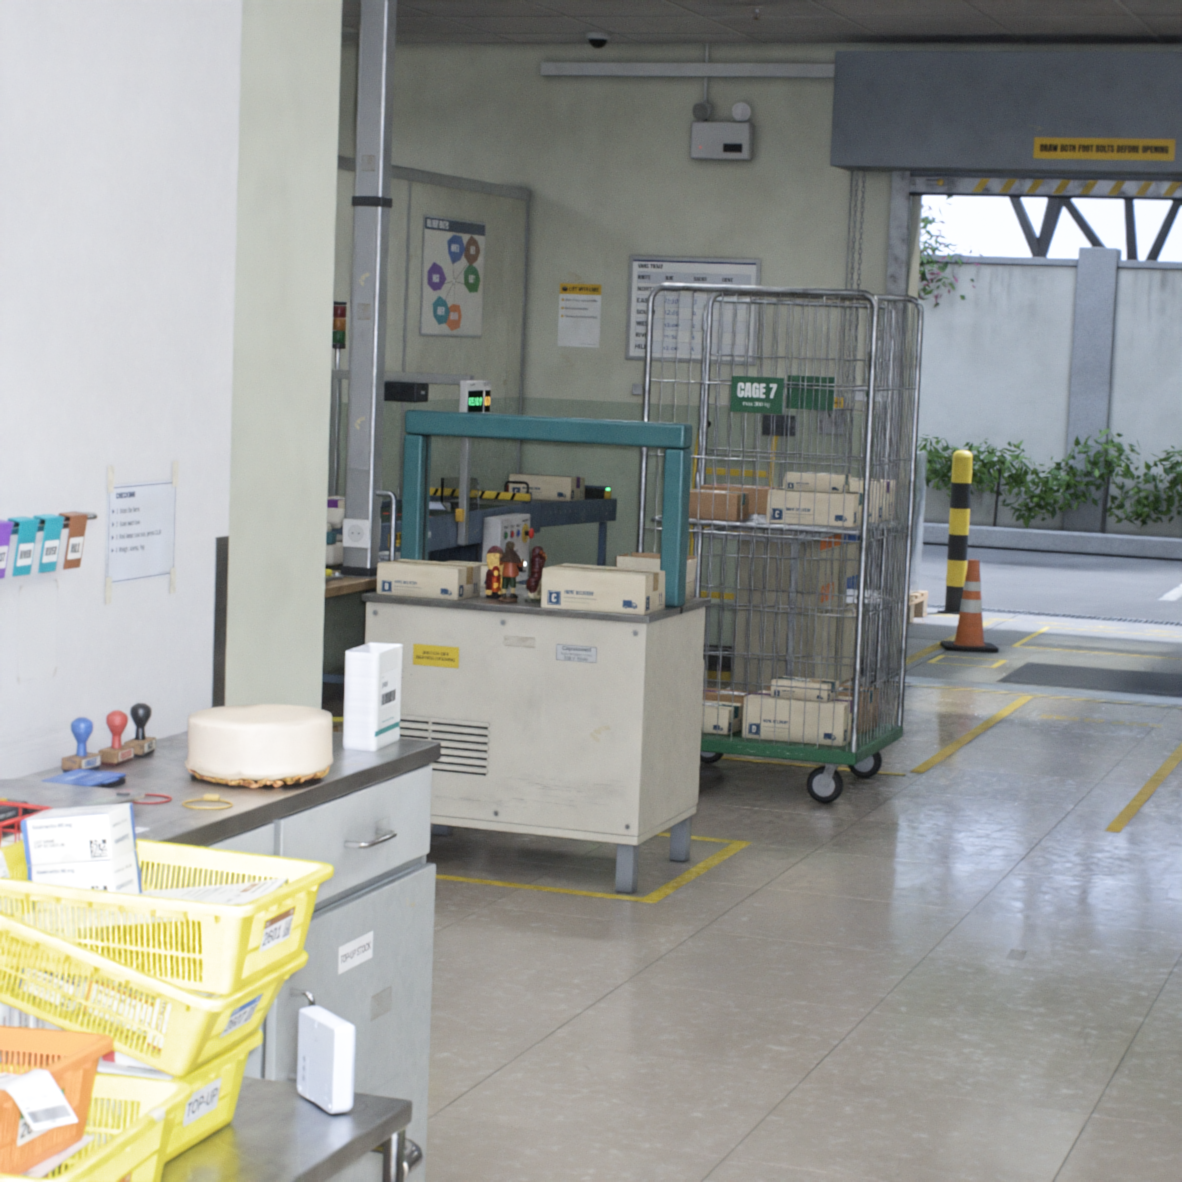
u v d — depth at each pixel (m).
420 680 7.427
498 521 10.469
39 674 3.712
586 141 12.371
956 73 11.405
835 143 11.606
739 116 12.031
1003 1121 5.285
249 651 4.715
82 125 3.719
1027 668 12.700
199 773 3.704
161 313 3.974
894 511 9.064
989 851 8.100
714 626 12.353
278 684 4.837
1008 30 11.164
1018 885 7.606
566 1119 5.182
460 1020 5.888
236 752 3.637
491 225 12.062
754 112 12.091
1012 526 20.892
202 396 4.117
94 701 3.864
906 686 11.907
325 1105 2.637
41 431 3.672
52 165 3.651
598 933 6.791
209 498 4.163
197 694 4.171
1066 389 20.665
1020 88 11.319
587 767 7.281
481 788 7.392
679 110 12.209
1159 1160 5.070
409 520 7.671
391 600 7.426
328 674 9.829
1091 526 20.626
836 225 12.007
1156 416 20.451
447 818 7.434
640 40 12.130
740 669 10.867
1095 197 11.551
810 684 8.883
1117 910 7.320
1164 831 8.556
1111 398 20.555
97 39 3.741
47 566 3.632
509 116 12.488
